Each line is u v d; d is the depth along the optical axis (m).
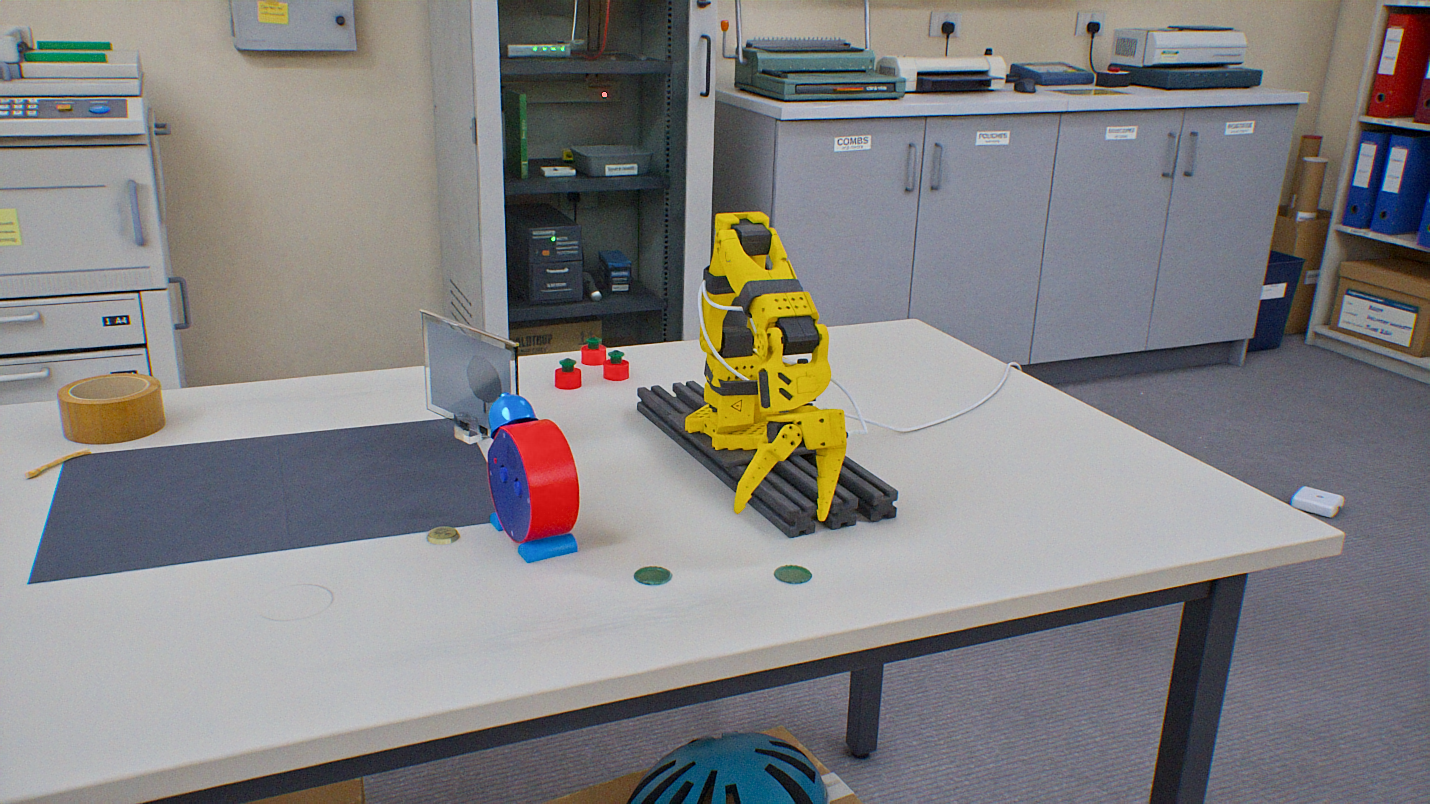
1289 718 2.223
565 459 1.110
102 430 1.350
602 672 0.953
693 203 3.219
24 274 2.549
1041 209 3.612
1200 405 3.785
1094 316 3.823
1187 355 4.123
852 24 3.836
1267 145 3.860
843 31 3.832
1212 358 4.171
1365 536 2.943
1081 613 1.208
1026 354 3.770
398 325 3.598
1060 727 2.173
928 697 2.248
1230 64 3.963
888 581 1.104
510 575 1.096
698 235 3.255
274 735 0.868
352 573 1.093
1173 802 1.356
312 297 3.478
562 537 1.141
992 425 1.483
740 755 1.493
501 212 3.032
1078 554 1.166
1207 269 3.936
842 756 2.075
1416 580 2.740
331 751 0.877
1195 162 3.726
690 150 3.168
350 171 3.406
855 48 3.514
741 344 1.252
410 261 3.550
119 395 1.429
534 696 0.927
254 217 3.350
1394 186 4.070
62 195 2.529
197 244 3.318
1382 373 4.130
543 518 1.105
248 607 1.033
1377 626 2.544
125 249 2.605
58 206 2.532
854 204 3.366
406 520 1.194
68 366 2.639
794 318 1.107
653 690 0.968
